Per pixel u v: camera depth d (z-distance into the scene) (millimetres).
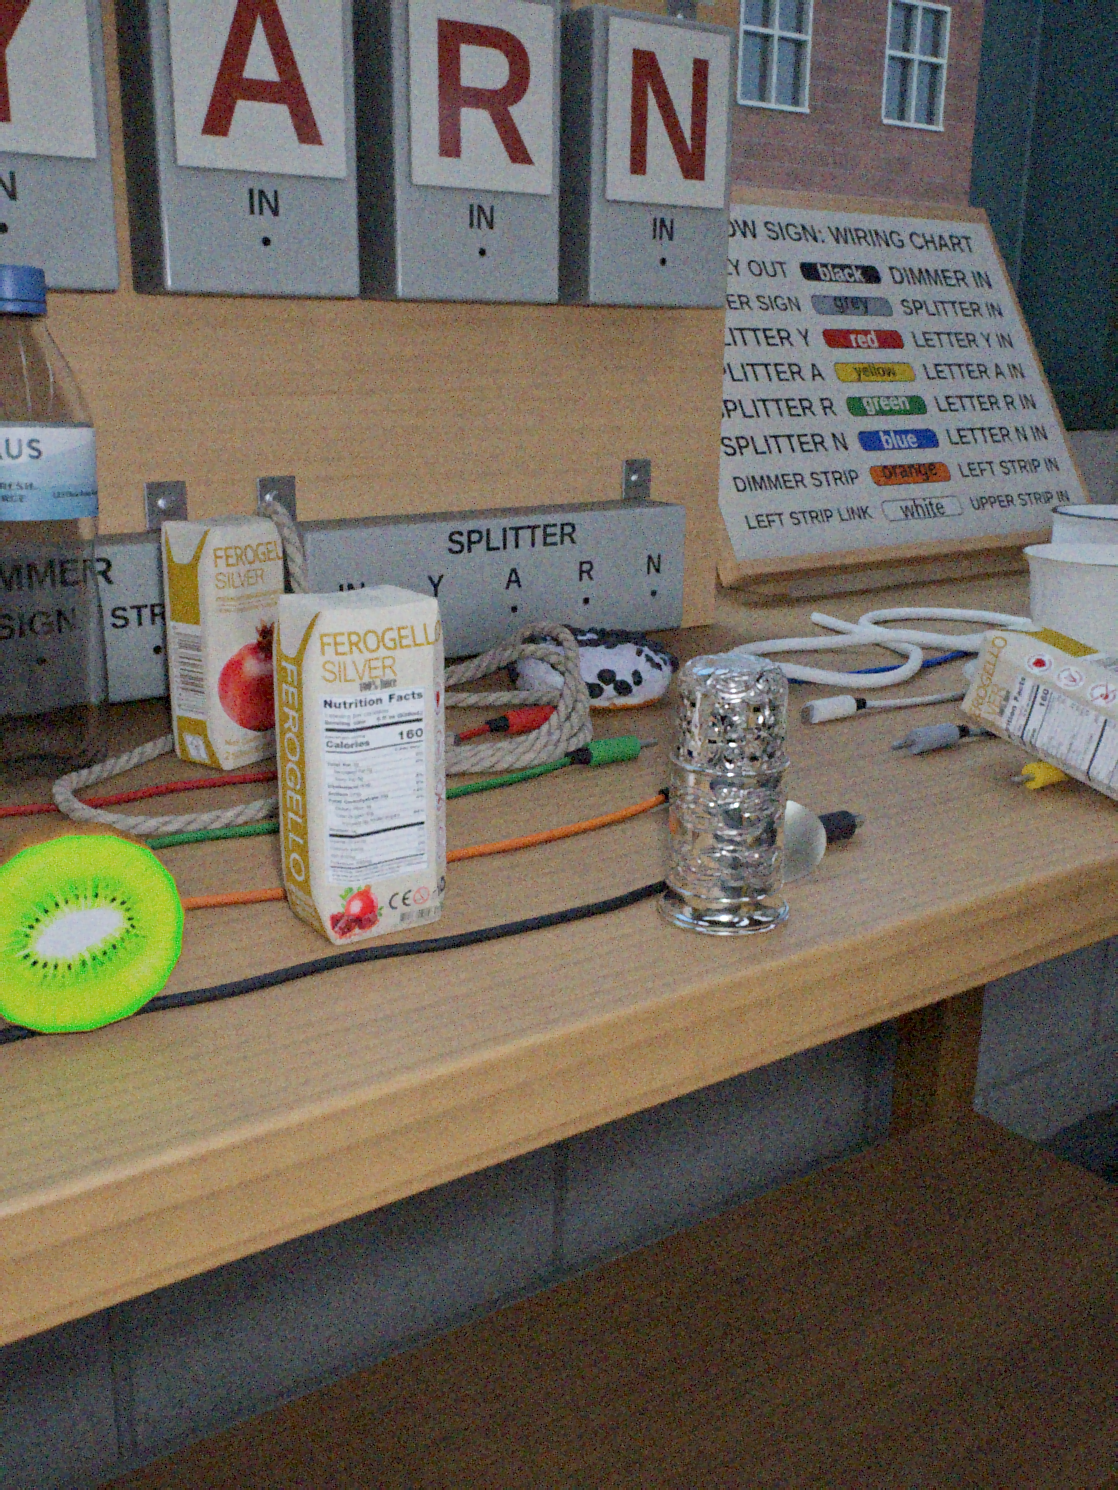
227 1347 1144
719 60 802
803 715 709
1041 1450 1024
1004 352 1276
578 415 858
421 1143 374
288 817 449
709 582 948
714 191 820
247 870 509
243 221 671
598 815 572
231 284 674
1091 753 585
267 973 418
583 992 417
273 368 742
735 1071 438
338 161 688
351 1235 1190
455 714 724
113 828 382
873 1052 1546
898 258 1236
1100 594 696
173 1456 1010
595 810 578
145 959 386
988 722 624
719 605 1031
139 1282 335
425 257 728
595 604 841
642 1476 997
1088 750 585
